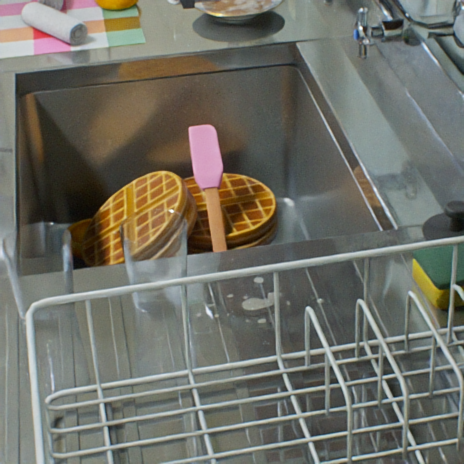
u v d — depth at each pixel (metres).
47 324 1.117
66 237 1.674
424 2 1.480
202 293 1.150
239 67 1.684
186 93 1.691
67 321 1.116
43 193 1.725
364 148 1.392
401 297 1.130
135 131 1.707
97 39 1.714
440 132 1.399
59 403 1.017
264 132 1.742
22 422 0.998
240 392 1.016
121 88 1.670
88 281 1.177
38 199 1.711
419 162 1.357
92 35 1.728
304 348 1.068
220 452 0.955
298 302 1.130
